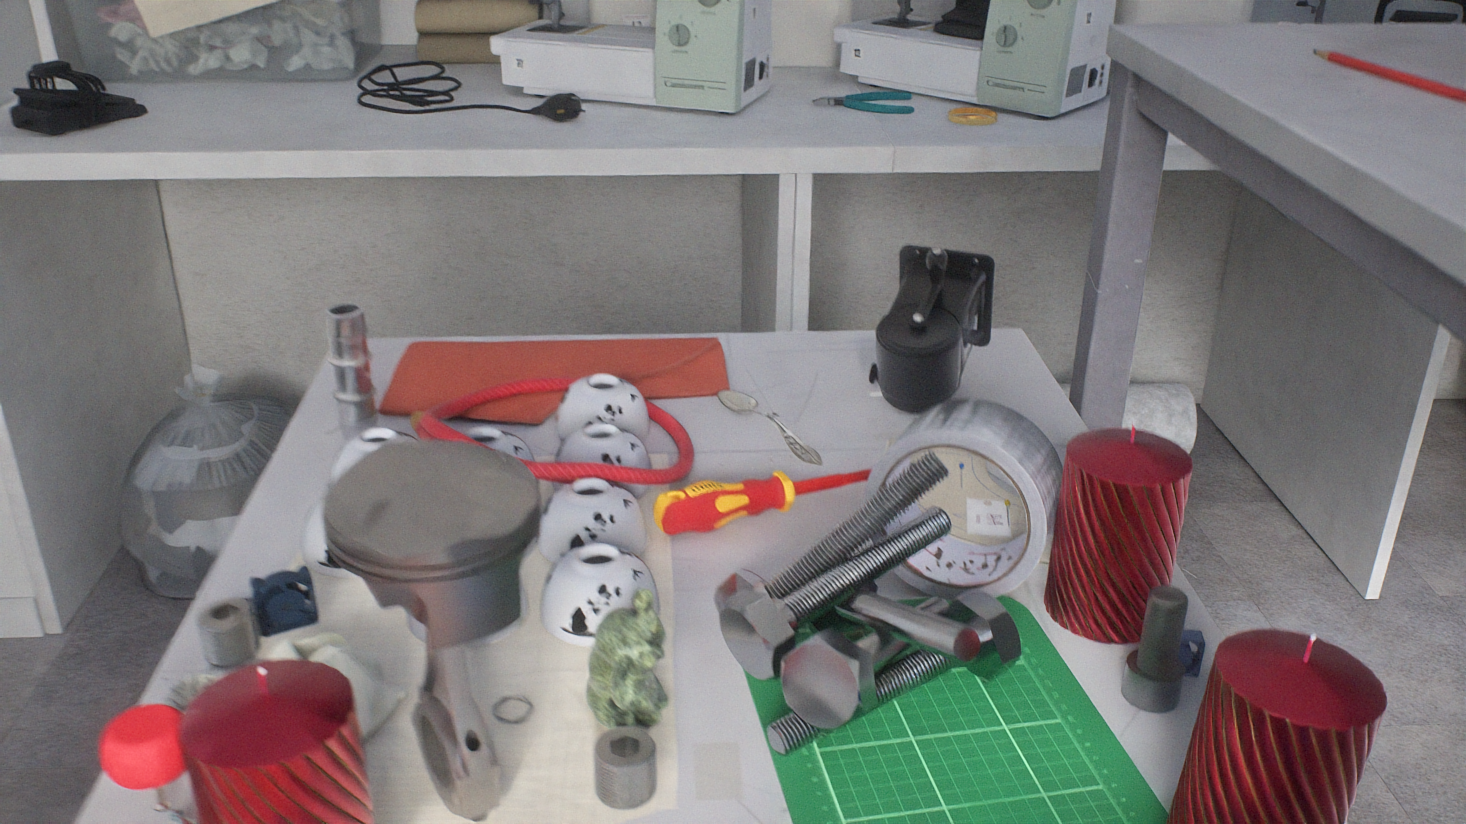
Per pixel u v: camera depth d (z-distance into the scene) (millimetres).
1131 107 1039
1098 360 1138
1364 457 2072
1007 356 1104
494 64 2146
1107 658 732
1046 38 1784
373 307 2526
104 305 2147
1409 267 664
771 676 664
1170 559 731
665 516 826
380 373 1065
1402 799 1682
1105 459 716
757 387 1046
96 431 2107
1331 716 524
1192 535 2255
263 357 2560
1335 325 2153
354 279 2498
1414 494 2387
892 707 688
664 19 1809
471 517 524
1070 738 667
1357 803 1675
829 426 985
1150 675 686
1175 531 724
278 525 853
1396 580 2135
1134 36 1007
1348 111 793
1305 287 2250
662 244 2500
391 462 561
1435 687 1888
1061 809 622
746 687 707
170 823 614
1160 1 1899
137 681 1880
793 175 1714
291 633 746
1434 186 653
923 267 1043
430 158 1677
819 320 2589
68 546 2000
